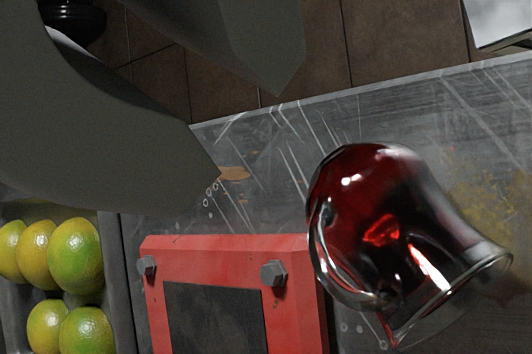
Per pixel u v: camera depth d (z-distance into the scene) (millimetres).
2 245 636
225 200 407
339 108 331
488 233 273
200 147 138
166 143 129
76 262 515
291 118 357
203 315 396
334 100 333
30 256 575
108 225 498
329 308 348
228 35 125
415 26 1250
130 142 121
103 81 126
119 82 135
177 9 138
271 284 337
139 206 135
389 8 1292
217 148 408
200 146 138
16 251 592
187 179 141
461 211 282
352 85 1387
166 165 133
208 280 391
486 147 270
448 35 1196
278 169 368
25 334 695
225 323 380
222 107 1721
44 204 612
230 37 126
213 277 387
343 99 328
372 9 1324
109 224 498
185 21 139
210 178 147
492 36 320
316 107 343
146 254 443
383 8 1303
